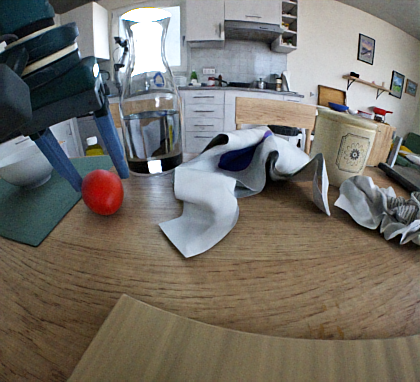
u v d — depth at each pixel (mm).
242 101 719
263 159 224
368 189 190
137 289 123
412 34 1119
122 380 59
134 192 243
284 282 128
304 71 1871
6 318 76
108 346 74
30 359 60
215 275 137
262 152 219
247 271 139
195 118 1800
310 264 140
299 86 1990
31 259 131
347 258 139
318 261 141
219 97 1670
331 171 253
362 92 1858
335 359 63
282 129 1332
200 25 1439
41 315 89
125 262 145
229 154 285
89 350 69
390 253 134
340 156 233
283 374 62
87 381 54
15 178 206
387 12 999
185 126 1850
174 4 1540
